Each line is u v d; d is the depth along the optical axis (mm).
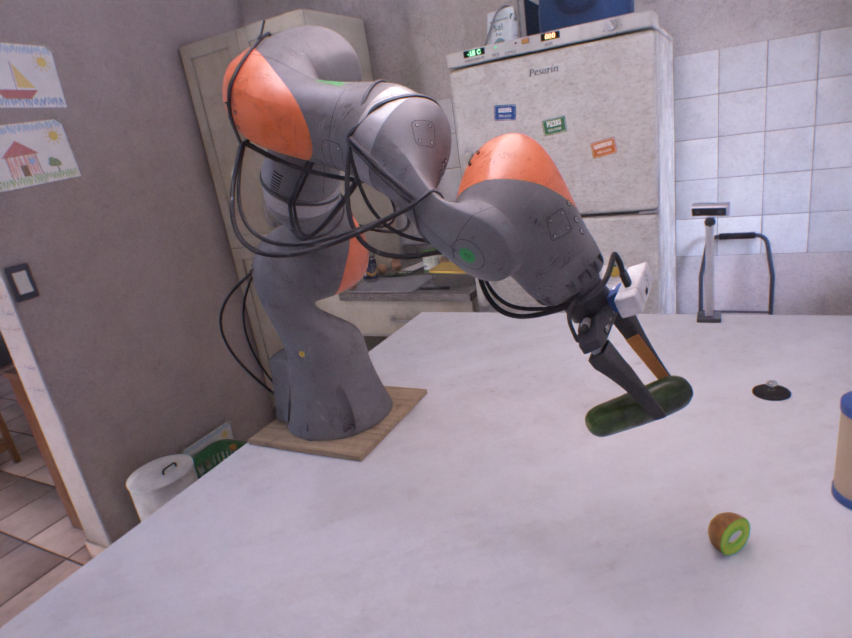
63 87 2052
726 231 2150
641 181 1620
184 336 2545
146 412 2384
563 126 1662
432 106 700
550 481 954
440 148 700
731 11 1906
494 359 1484
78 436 2131
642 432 1053
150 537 970
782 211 2043
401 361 1568
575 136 1658
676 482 902
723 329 1446
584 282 652
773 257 2110
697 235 2201
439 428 1182
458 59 1730
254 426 2937
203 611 788
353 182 761
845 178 1923
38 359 2001
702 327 1479
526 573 768
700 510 833
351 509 963
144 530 992
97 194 2176
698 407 1106
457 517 902
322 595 785
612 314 691
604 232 1718
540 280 655
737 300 2220
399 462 1081
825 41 1819
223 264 2734
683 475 916
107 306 2223
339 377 1170
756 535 769
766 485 862
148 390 2390
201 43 2392
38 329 1998
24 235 1950
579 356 1421
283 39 766
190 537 954
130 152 2293
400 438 1167
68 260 2085
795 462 903
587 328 662
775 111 1947
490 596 740
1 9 1866
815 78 1865
